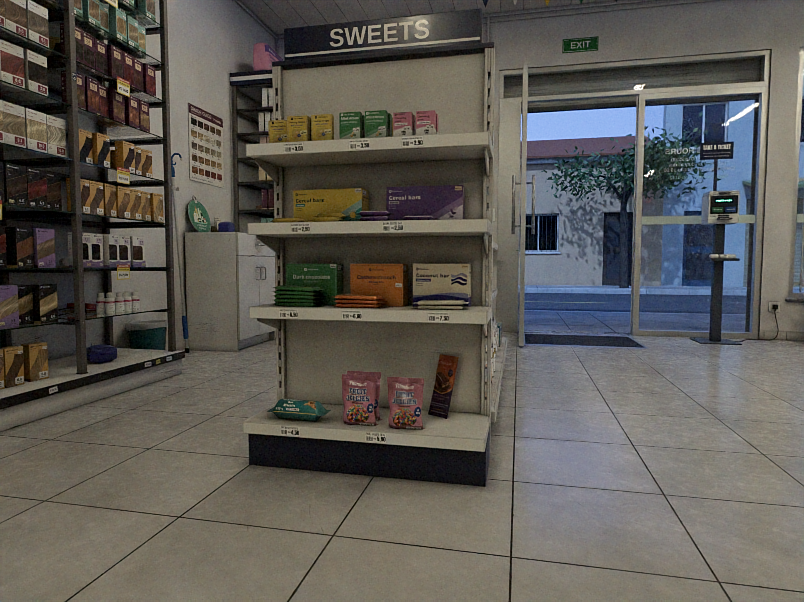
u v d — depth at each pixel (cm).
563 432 197.8
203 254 379.9
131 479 154.2
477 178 165.9
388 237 173.3
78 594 100.6
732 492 146.0
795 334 437.5
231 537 121.6
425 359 173.0
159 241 358.5
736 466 164.8
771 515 132.6
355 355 178.2
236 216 447.9
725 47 436.9
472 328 169.0
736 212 413.3
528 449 179.6
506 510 135.1
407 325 173.7
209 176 414.1
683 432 198.0
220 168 429.1
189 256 382.5
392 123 161.9
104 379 245.0
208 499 141.2
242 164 461.6
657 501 140.4
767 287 440.7
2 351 210.0
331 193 168.9
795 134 429.7
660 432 198.0
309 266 171.2
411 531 124.4
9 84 207.1
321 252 178.7
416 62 167.9
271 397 249.0
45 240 222.7
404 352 174.4
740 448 180.9
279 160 167.7
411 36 167.0
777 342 427.1
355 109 173.2
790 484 151.4
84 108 241.9
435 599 99.2
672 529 125.6
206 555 114.1
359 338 177.6
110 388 250.2
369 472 156.7
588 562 111.6
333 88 174.4
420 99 168.3
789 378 292.2
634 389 266.0
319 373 181.5
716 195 415.8
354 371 164.2
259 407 231.6
